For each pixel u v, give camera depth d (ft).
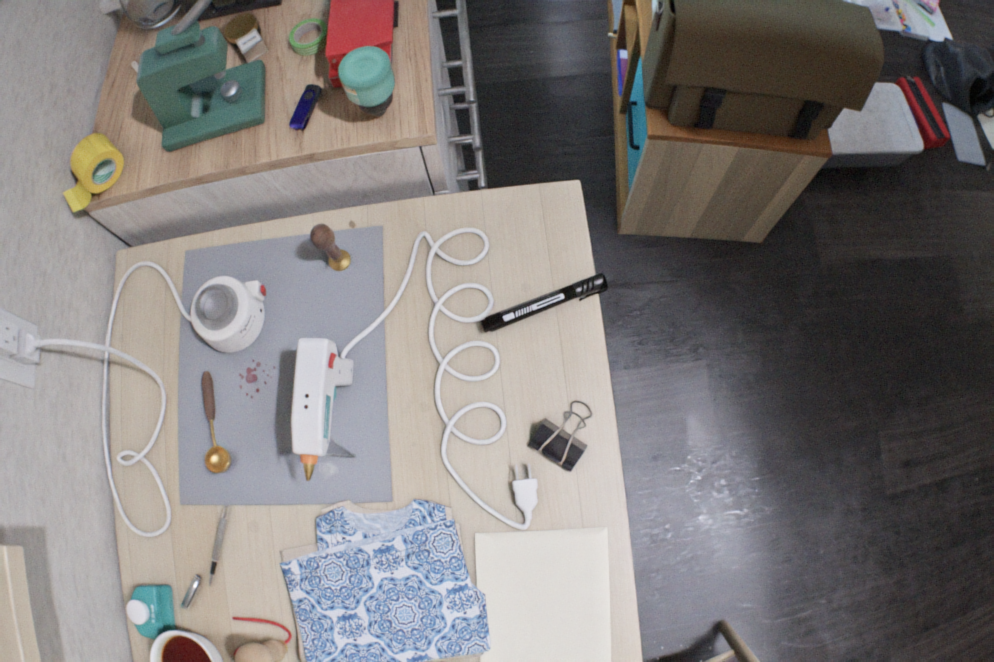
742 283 4.933
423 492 2.242
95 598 2.026
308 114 2.196
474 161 5.225
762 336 4.834
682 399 4.747
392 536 2.174
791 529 4.494
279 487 2.250
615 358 4.831
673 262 4.985
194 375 2.353
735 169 3.911
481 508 2.225
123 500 2.253
